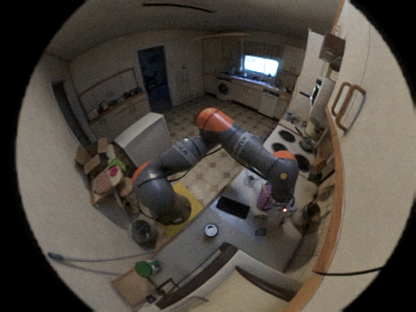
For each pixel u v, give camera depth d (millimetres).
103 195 691
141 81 2110
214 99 3747
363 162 77
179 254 408
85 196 553
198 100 3681
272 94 2443
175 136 2378
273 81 2657
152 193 376
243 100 3153
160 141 1720
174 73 2684
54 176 218
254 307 64
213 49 2562
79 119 1083
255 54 2449
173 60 2386
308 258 262
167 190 419
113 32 626
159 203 385
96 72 1074
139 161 1423
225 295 117
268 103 2673
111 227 663
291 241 434
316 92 678
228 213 575
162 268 336
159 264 342
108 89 1536
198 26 1795
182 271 343
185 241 461
